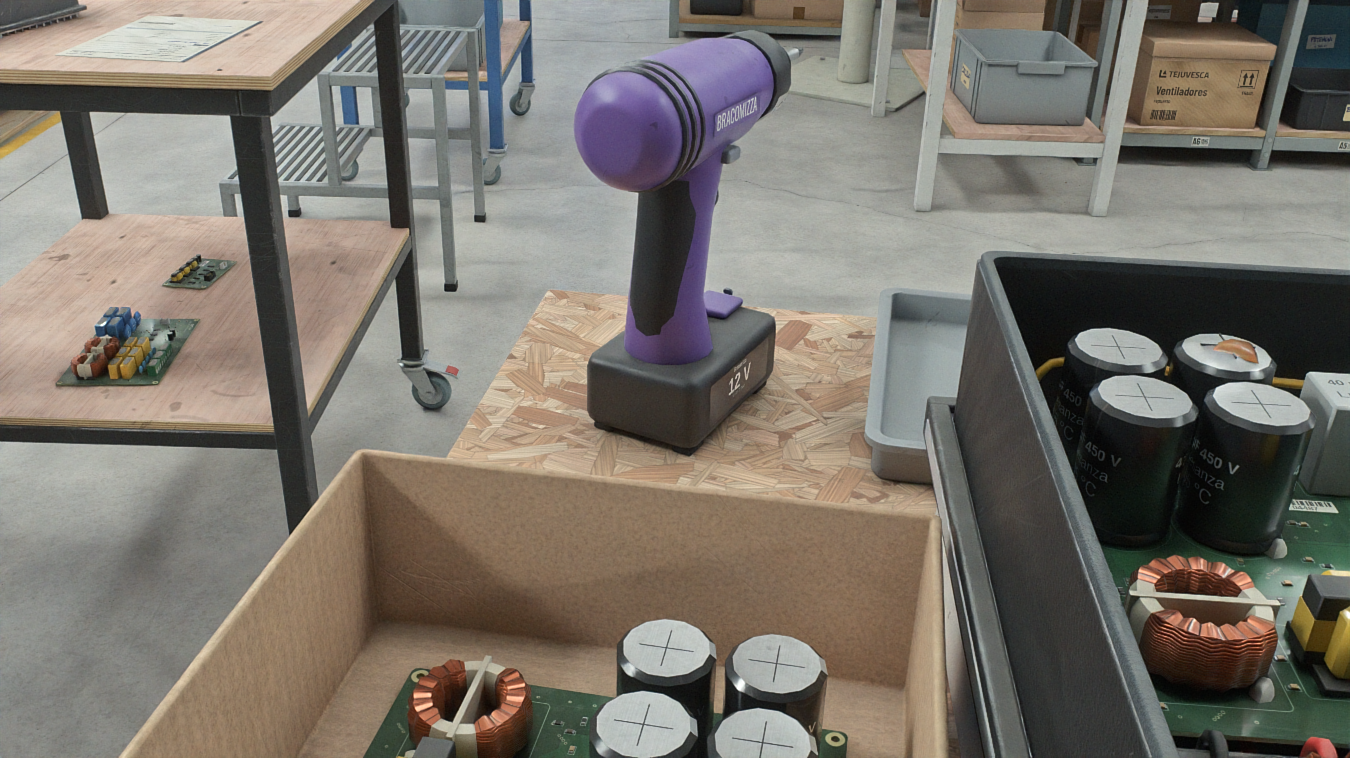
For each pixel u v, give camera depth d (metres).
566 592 0.499
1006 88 3.261
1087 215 3.343
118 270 1.949
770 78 0.641
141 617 1.767
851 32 4.387
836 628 0.485
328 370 1.671
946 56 3.142
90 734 1.563
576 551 0.489
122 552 1.902
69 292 1.871
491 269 2.911
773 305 2.772
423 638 0.512
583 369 0.736
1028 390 0.395
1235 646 0.350
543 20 5.317
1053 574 0.347
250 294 1.882
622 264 2.958
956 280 2.925
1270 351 0.504
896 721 0.477
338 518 0.467
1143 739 0.264
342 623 0.482
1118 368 0.437
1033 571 0.371
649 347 0.640
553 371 0.732
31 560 1.878
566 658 0.504
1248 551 0.421
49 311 1.811
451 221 2.717
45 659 1.684
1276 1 3.884
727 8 5.099
